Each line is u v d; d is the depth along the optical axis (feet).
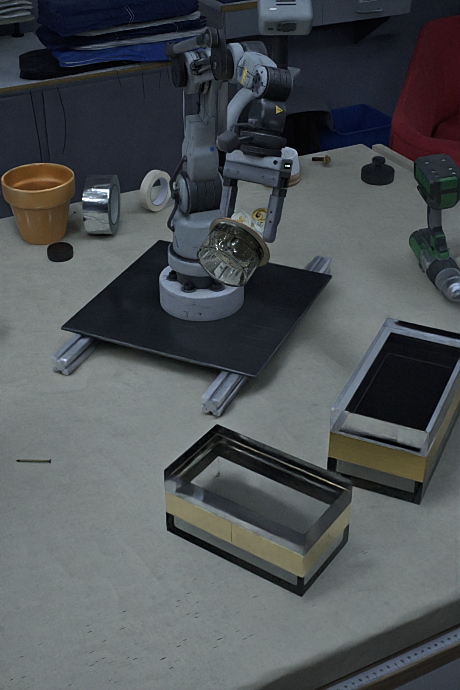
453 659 3.962
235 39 11.772
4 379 5.165
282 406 4.958
